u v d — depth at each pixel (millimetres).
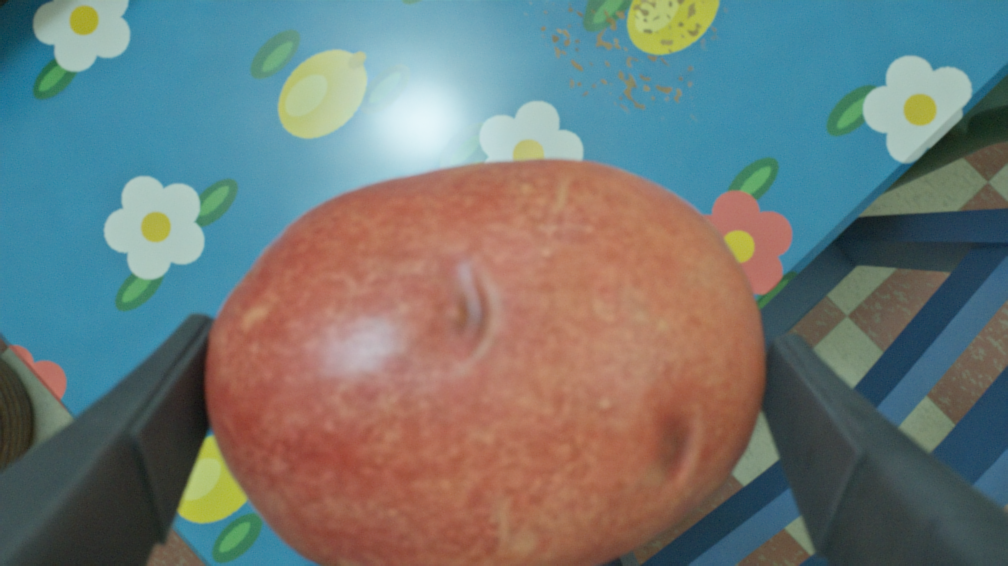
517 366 89
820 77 425
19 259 446
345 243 95
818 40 425
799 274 727
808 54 426
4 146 449
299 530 94
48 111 448
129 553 85
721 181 426
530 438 89
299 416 88
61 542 71
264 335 91
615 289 94
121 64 447
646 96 430
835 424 94
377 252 93
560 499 92
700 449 100
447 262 92
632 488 95
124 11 447
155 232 443
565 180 102
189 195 442
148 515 90
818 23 426
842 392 98
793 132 425
